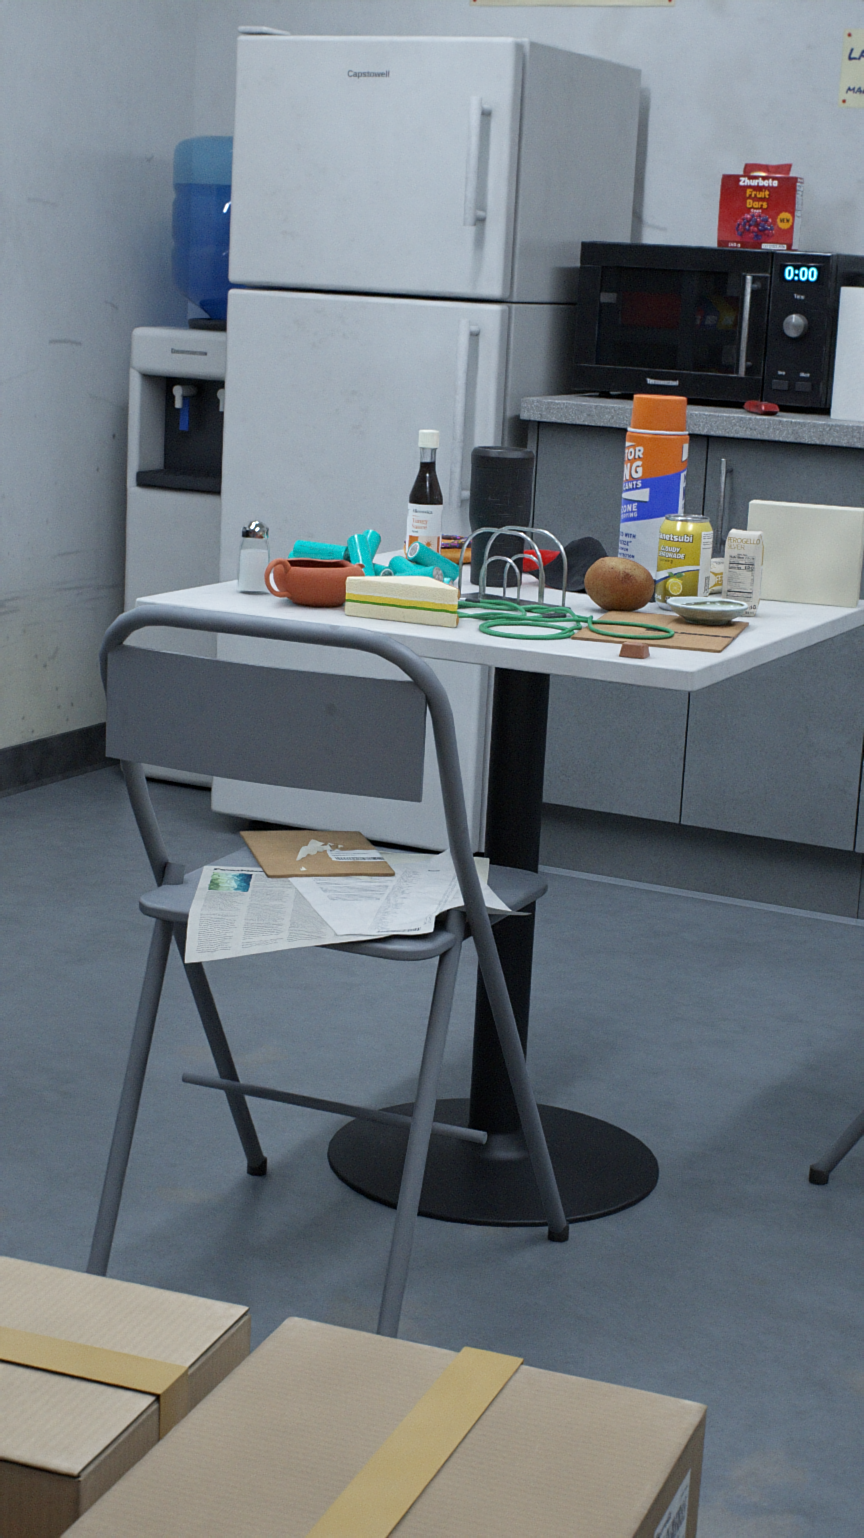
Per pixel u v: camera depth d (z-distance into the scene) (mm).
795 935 4237
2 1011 3590
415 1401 1741
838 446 4142
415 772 2342
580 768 4450
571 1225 2899
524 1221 2885
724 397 4346
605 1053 3544
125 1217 2852
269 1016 3634
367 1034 3574
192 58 5239
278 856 2755
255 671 2374
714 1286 2744
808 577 3036
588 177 4574
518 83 4237
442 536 3302
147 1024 2610
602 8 4815
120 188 5062
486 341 4316
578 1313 2655
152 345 4972
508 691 2934
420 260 4348
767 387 4306
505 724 2944
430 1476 1627
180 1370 1805
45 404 4928
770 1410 2449
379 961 3949
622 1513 1598
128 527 5075
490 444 4350
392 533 4467
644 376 4408
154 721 2443
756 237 4382
